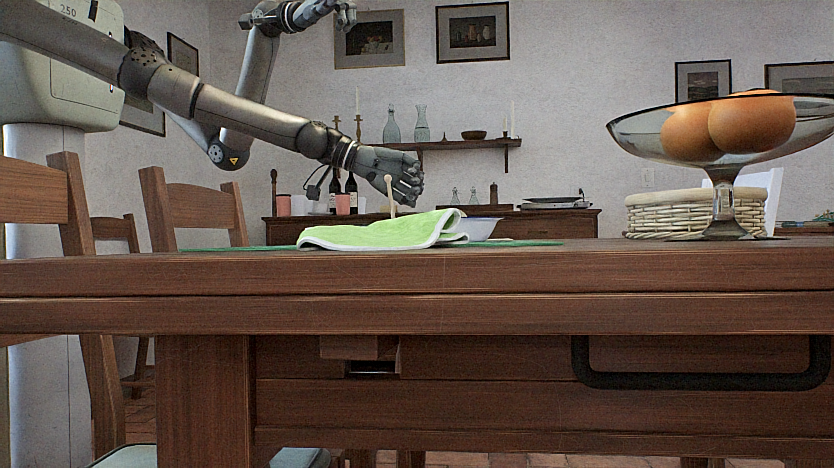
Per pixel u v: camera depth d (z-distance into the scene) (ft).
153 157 11.205
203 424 1.606
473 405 1.558
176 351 1.614
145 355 10.167
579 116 12.508
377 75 13.014
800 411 1.463
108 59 3.605
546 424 1.536
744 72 12.114
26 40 3.589
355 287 1.201
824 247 1.100
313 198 4.017
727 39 12.148
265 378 1.628
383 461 7.131
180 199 4.424
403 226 1.847
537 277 1.158
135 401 10.072
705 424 1.490
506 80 12.683
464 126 12.796
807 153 11.982
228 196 5.060
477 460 7.108
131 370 10.419
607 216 12.454
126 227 10.069
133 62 3.606
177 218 4.369
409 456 5.010
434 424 1.571
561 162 12.559
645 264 1.134
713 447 1.469
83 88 4.232
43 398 4.175
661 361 1.501
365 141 13.055
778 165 12.048
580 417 1.526
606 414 1.518
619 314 1.140
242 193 13.398
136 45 4.816
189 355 1.609
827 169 11.939
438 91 12.857
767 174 8.549
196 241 12.739
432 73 12.870
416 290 1.188
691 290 1.129
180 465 1.614
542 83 12.594
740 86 12.124
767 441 1.454
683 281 1.126
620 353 1.513
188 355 1.610
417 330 1.187
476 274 1.172
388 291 1.195
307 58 13.198
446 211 1.833
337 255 1.209
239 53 13.384
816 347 1.204
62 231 3.308
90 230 3.383
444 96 12.843
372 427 1.584
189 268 1.243
